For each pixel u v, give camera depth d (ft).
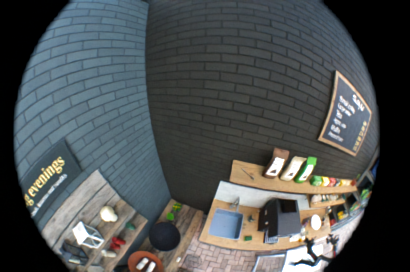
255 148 2.361
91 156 1.492
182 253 3.036
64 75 0.539
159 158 4.156
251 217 2.855
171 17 1.403
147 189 3.664
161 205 4.966
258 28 1.051
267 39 1.113
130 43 1.584
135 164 2.930
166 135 3.310
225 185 3.406
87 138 1.372
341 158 1.001
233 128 2.356
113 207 1.941
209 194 4.150
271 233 1.705
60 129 0.734
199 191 4.305
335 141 1.050
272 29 0.928
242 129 2.278
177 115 2.773
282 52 1.117
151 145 3.574
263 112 1.900
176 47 1.846
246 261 2.526
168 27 1.586
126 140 2.474
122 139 2.336
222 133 2.531
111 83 1.634
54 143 0.611
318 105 1.168
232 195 3.578
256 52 1.366
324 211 1.621
